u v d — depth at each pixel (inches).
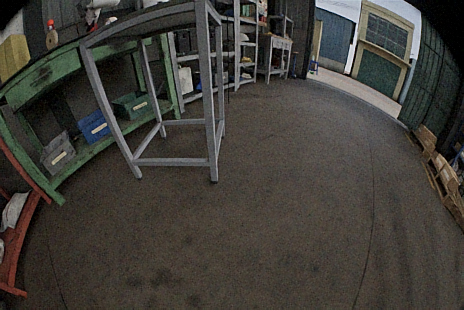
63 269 17.23
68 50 11.77
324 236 20.69
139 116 36.48
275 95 61.34
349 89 108.49
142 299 16.23
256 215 23.82
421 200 21.94
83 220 23.81
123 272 18.40
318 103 58.66
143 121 36.00
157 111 32.16
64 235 21.49
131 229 22.83
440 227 14.65
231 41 52.32
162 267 19.17
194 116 46.83
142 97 34.18
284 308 15.16
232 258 19.86
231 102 54.10
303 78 99.31
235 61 52.71
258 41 60.19
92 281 16.92
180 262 19.66
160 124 34.68
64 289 15.03
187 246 21.11
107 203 26.28
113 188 28.69
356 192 25.55
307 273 17.62
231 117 45.17
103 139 30.58
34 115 22.42
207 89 15.10
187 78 47.00
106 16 20.30
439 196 21.22
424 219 18.21
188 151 34.69
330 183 27.31
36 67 8.37
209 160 23.73
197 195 26.70
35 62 7.51
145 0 8.51
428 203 20.75
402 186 25.80
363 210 22.77
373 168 30.22
